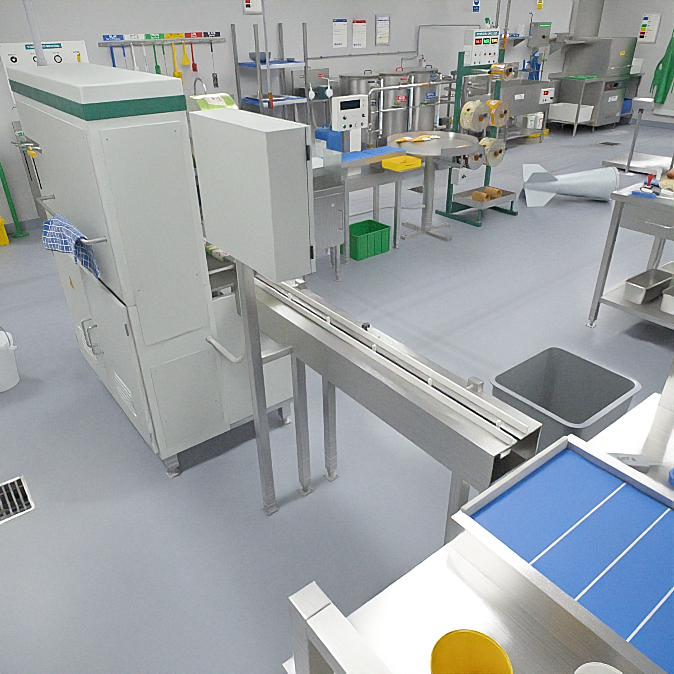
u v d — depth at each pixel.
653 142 8.834
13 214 5.301
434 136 5.166
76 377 3.258
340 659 0.794
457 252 4.883
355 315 3.885
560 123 10.145
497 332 3.653
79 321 2.877
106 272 2.147
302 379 2.157
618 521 1.206
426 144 4.973
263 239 1.623
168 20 5.565
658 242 3.831
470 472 1.479
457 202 5.610
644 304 3.488
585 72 9.292
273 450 2.689
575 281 4.328
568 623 1.013
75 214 2.257
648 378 3.175
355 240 4.653
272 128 1.478
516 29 8.556
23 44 4.919
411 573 1.172
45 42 5.010
